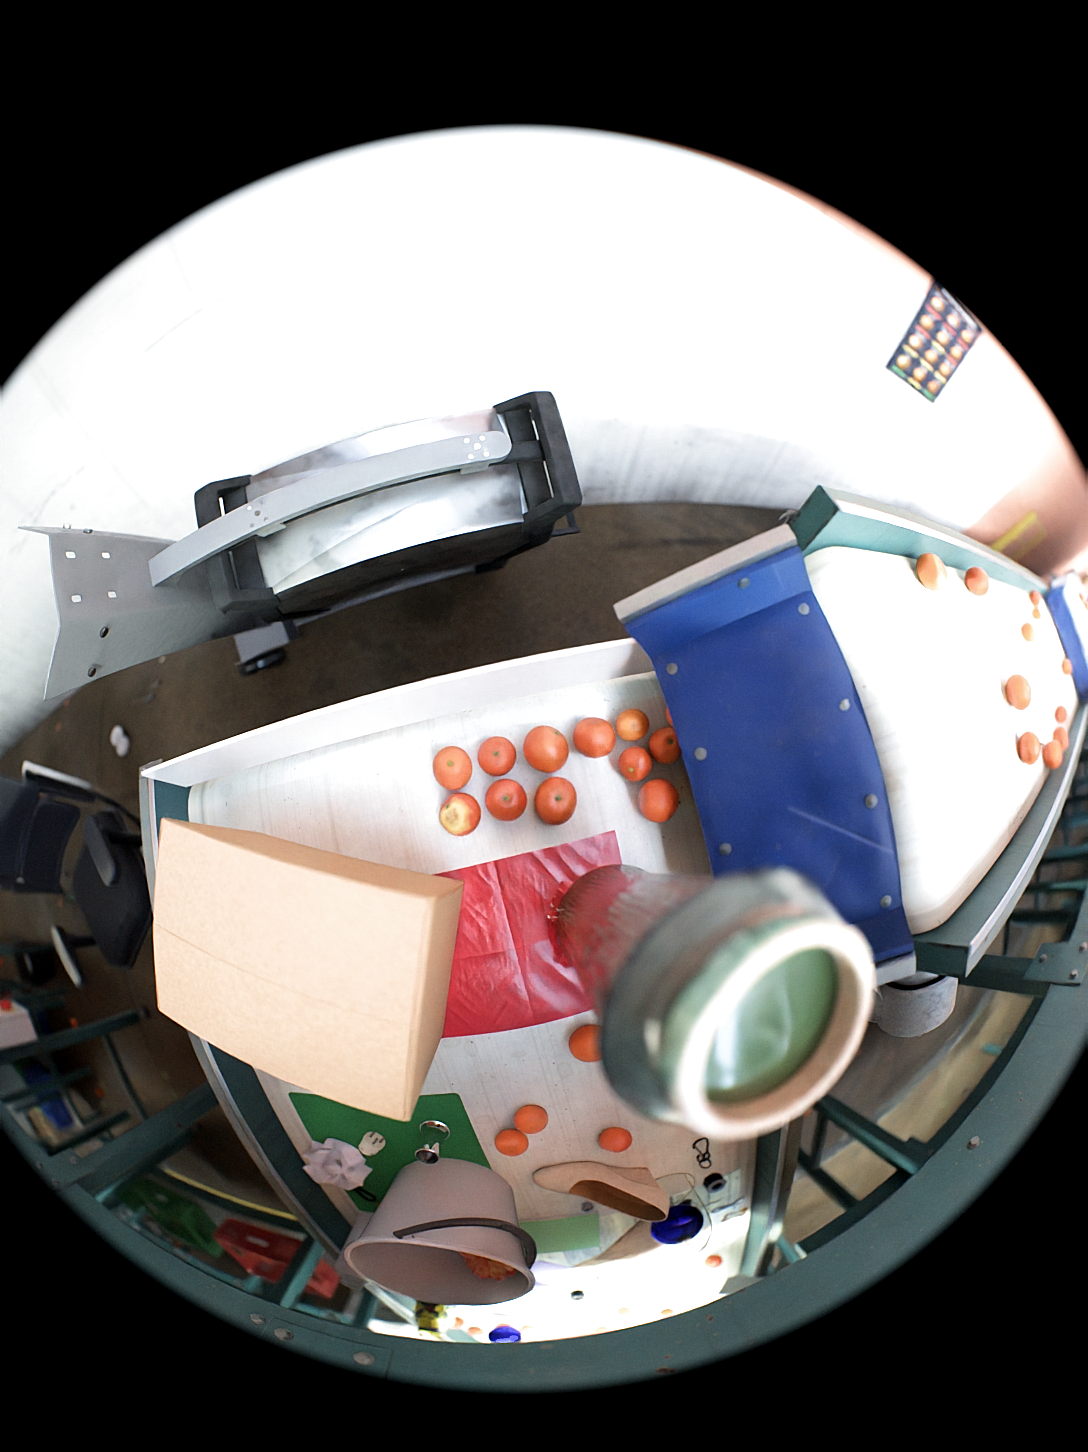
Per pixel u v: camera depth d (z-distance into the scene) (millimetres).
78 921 1052
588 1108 481
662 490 1421
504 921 548
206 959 309
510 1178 441
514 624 1344
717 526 1475
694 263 357
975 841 254
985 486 814
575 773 593
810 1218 679
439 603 1360
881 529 287
